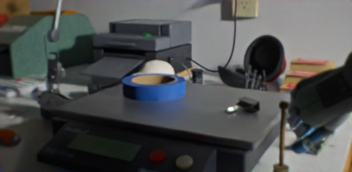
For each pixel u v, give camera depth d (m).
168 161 0.498
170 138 0.539
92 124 0.596
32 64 1.131
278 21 1.121
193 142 0.525
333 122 0.490
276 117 0.590
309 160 0.579
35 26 1.125
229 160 0.501
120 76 0.949
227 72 0.929
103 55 1.085
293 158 0.586
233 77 0.923
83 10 1.419
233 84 0.935
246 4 1.135
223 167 0.508
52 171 0.548
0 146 0.635
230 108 0.608
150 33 1.080
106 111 0.619
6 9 1.382
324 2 1.056
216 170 0.513
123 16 1.349
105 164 0.514
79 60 1.305
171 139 0.537
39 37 1.143
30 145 0.639
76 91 0.974
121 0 1.338
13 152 0.612
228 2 1.173
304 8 1.082
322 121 0.491
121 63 1.023
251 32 1.163
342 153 0.603
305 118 0.501
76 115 0.613
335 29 1.059
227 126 0.549
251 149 0.494
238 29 1.178
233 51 1.111
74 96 0.929
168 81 0.750
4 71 1.098
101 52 1.082
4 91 0.926
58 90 0.776
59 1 1.172
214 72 1.188
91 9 1.402
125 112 0.613
